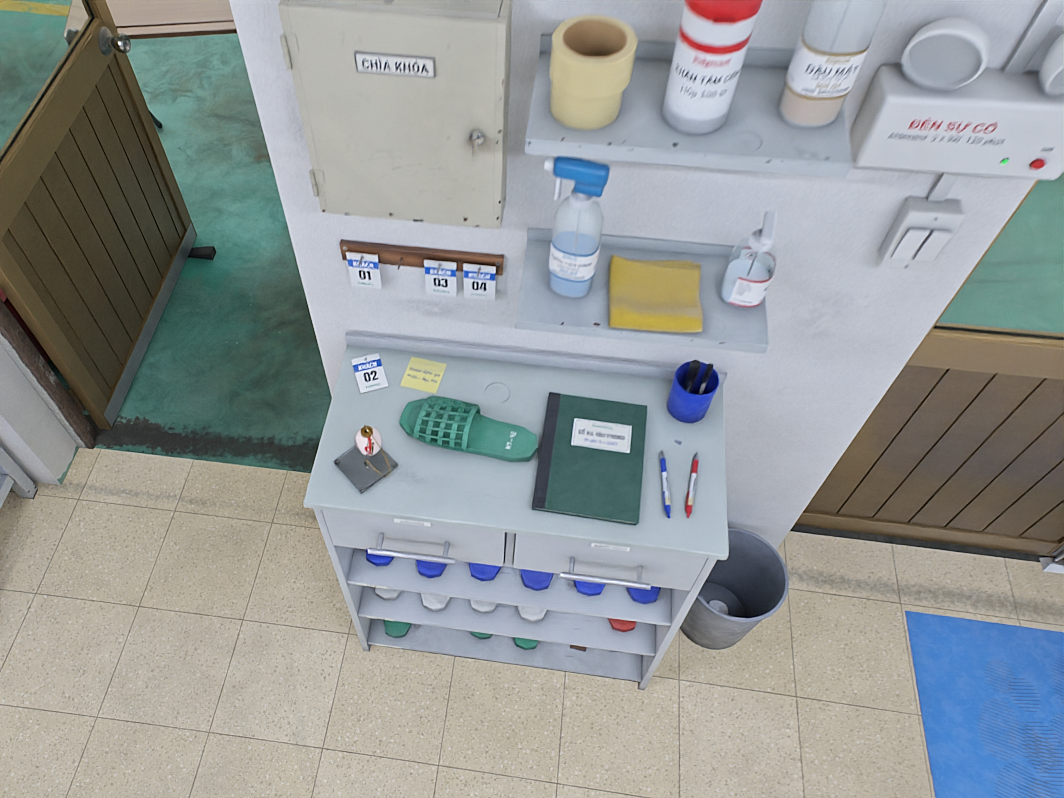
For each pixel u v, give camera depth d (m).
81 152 2.435
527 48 1.201
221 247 3.201
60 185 2.352
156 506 2.604
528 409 1.705
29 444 2.463
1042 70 1.071
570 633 2.085
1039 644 2.344
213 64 3.816
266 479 2.651
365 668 2.324
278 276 3.118
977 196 1.305
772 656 2.331
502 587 1.931
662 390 1.727
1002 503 2.298
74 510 2.601
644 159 1.095
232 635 2.380
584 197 1.266
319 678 2.311
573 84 1.051
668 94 1.081
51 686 2.311
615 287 1.417
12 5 4.065
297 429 2.751
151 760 2.204
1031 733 2.219
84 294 2.524
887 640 2.353
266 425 2.761
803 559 2.485
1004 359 1.825
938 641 2.348
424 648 2.281
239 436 2.739
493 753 2.200
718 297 1.416
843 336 1.598
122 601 2.439
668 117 1.098
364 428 1.495
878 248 1.412
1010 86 1.111
